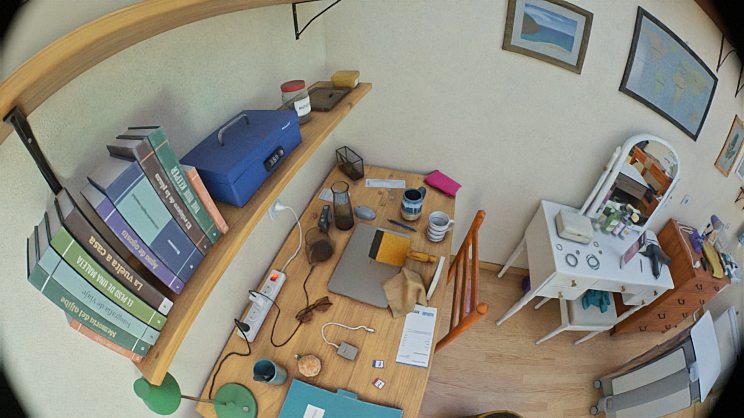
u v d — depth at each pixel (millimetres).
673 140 517
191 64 400
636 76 489
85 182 229
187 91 418
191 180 299
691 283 465
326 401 536
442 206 1100
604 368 917
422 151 1189
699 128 351
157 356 220
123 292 192
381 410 517
